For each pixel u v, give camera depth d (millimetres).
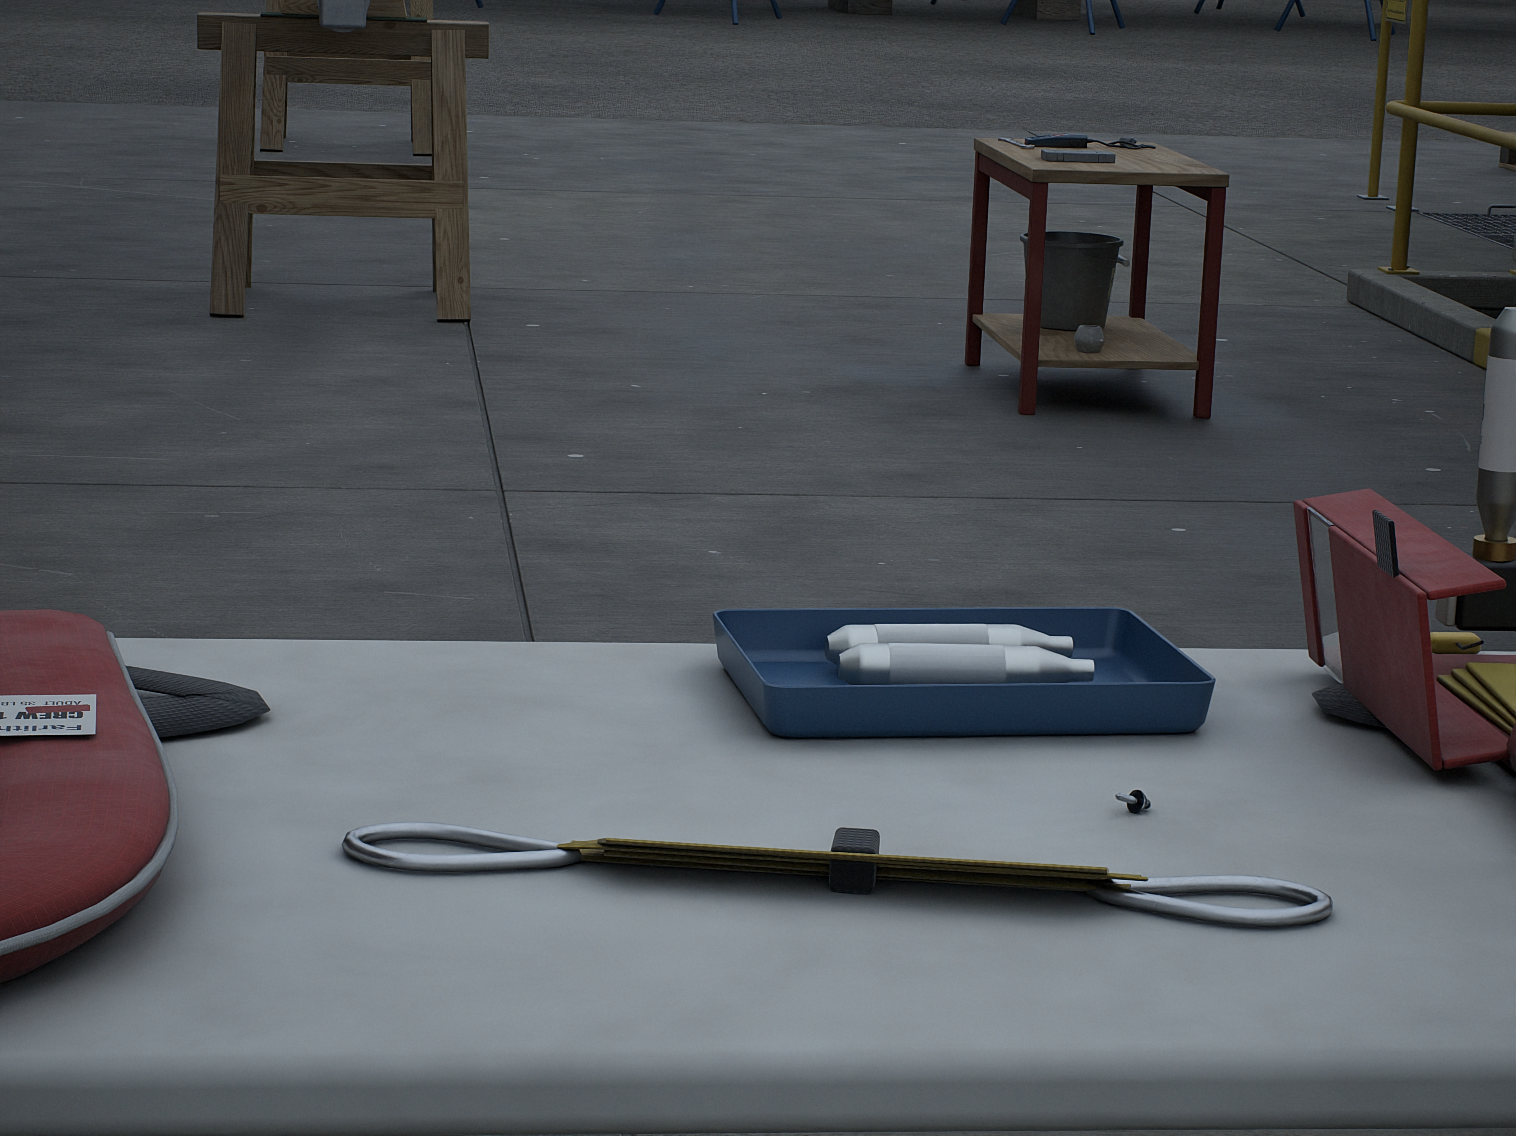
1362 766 1710
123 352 7497
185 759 1639
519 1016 1308
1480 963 1416
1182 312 8808
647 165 12050
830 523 5951
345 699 1760
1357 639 1783
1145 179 7061
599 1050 1278
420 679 1806
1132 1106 1299
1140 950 1414
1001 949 1409
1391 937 1445
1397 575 1692
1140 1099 1299
